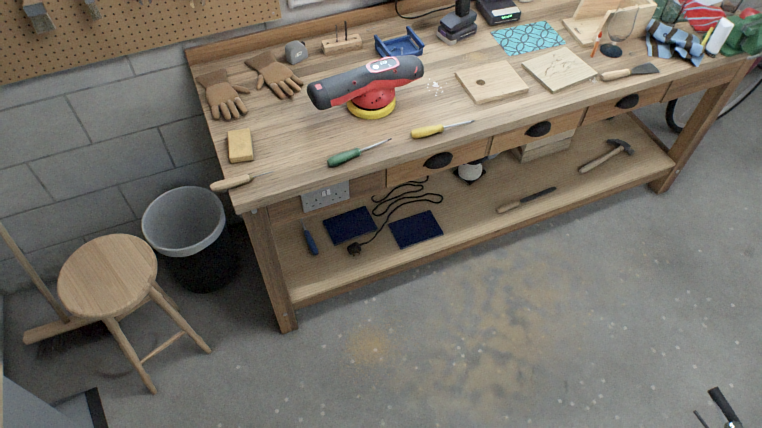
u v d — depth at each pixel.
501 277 2.314
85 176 1.942
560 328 2.171
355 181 1.588
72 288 1.592
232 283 2.288
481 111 1.632
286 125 1.590
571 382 2.036
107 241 1.695
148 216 2.053
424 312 2.212
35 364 2.060
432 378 2.044
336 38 1.798
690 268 2.345
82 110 1.739
